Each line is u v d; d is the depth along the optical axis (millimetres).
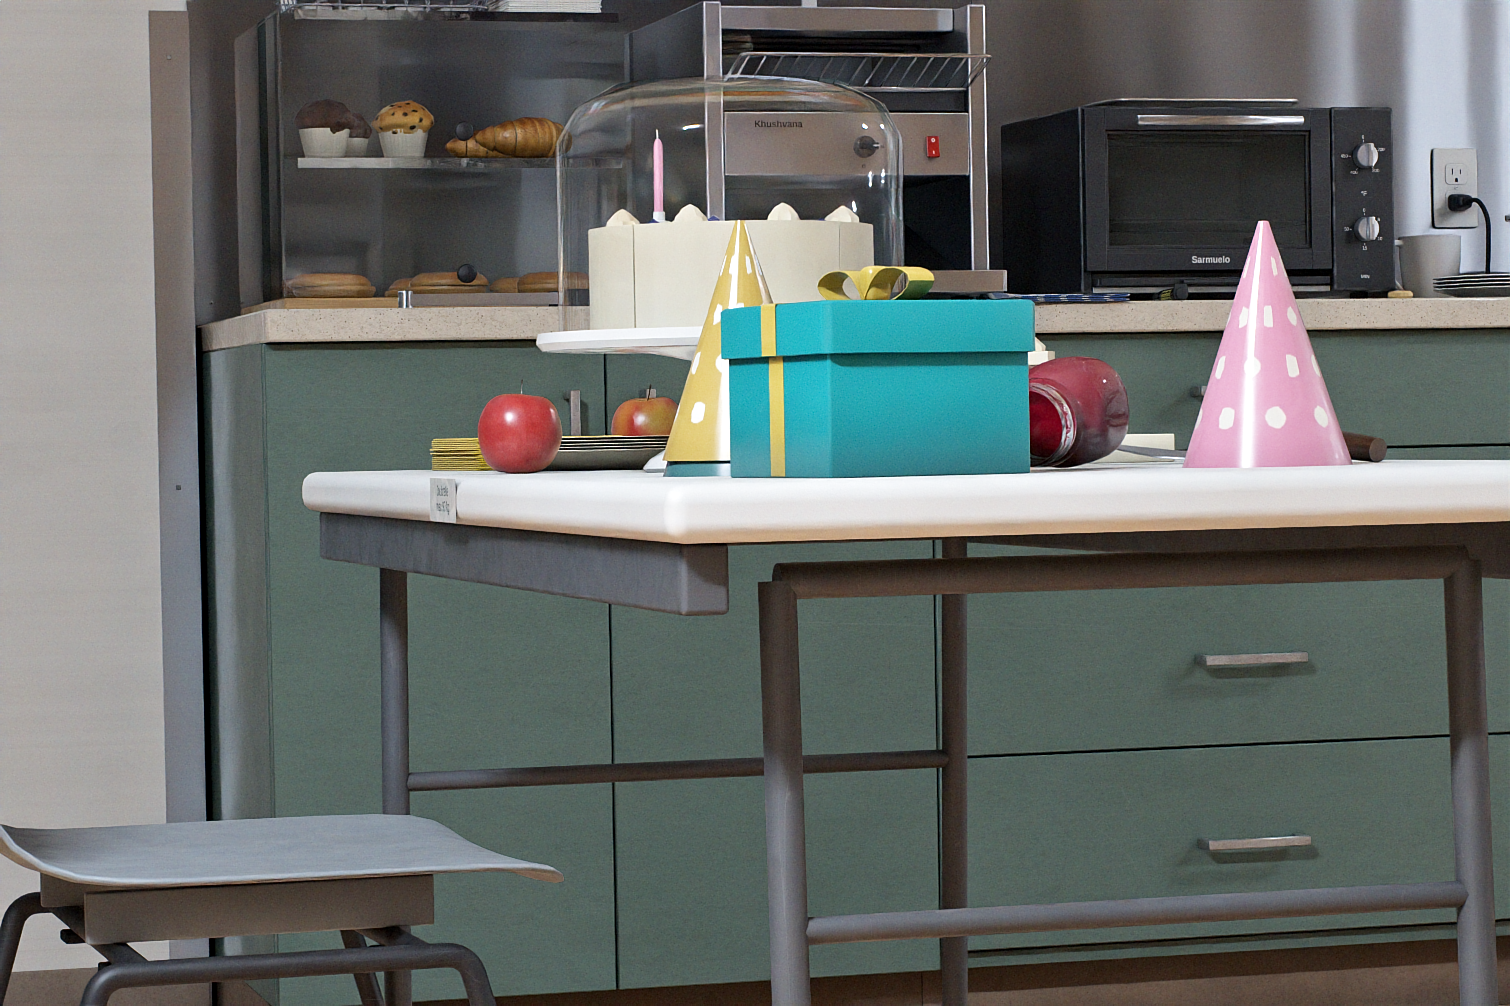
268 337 4423
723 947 4609
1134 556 2234
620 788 4571
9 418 4833
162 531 4887
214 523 4868
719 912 4607
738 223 2396
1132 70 5377
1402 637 4851
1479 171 5527
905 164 4779
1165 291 4816
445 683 4510
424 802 4505
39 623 4847
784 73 5142
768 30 4787
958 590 2204
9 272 4831
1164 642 4762
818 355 2160
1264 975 4891
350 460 4476
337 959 2677
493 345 4521
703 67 4707
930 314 2173
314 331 4438
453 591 4512
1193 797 4775
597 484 2234
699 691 4596
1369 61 5477
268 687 4472
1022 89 5332
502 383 4524
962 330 2182
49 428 4847
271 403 4449
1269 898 2249
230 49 5026
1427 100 5503
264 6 5038
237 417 4654
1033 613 4713
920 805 4676
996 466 2197
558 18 4660
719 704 4604
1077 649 4730
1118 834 4748
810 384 2170
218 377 4802
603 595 2254
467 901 4521
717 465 2356
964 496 2105
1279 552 2259
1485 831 2284
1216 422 2312
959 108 4811
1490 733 5007
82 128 4853
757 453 2233
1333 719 4826
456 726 4515
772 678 2168
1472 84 5522
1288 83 5443
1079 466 2528
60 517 4853
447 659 4511
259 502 4501
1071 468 2419
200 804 4905
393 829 3036
